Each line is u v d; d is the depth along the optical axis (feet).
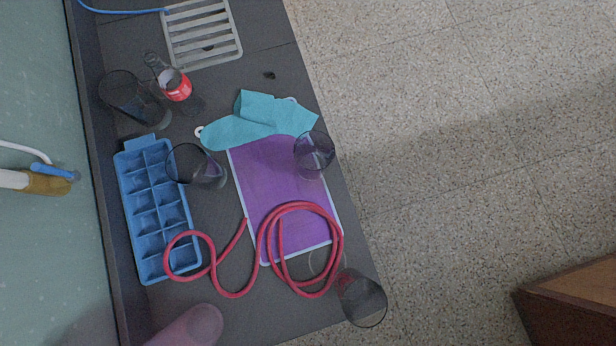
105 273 1.441
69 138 1.478
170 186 1.736
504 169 4.664
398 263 4.321
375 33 5.151
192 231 1.565
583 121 4.869
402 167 4.637
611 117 4.895
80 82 1.631
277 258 1.662
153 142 1.694
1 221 1.016
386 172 4.614
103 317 1.343
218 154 1.794
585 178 4.659
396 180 4.590
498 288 4.274
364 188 4.552
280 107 1.850
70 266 1.246
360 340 4.088
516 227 4.470
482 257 4.364
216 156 1.791
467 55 5.093
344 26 5.169
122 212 1.611
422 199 4.534
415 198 4.535
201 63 2.090
